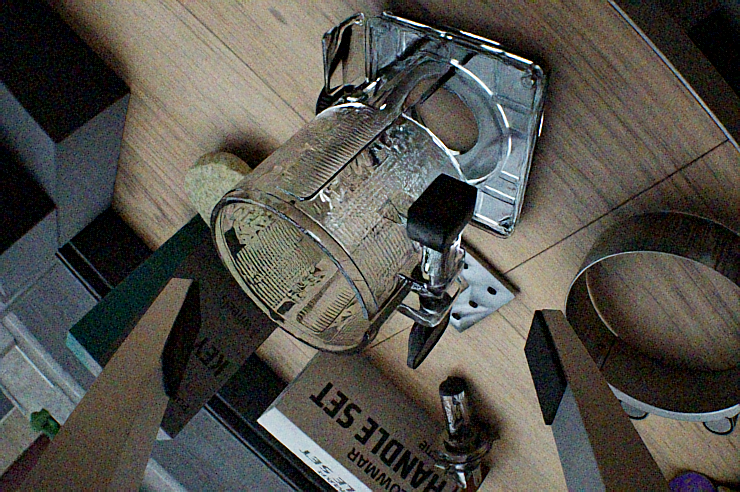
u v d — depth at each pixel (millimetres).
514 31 227
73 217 522
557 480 424
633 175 235
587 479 130
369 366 472
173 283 172
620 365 288
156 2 343
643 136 221
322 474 476
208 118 390
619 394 281
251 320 455
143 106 430
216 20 323
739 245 215
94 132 427
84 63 415
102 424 124
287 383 611
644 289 268
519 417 399
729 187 210
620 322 290
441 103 272
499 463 458
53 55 407
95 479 111
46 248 519
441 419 466
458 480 430
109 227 589
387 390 469
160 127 434
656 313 272
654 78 203
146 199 530
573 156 248
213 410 583
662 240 222
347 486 459
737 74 441
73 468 112
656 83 204
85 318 398
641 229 234
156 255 435
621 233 242
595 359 286
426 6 243
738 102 209
